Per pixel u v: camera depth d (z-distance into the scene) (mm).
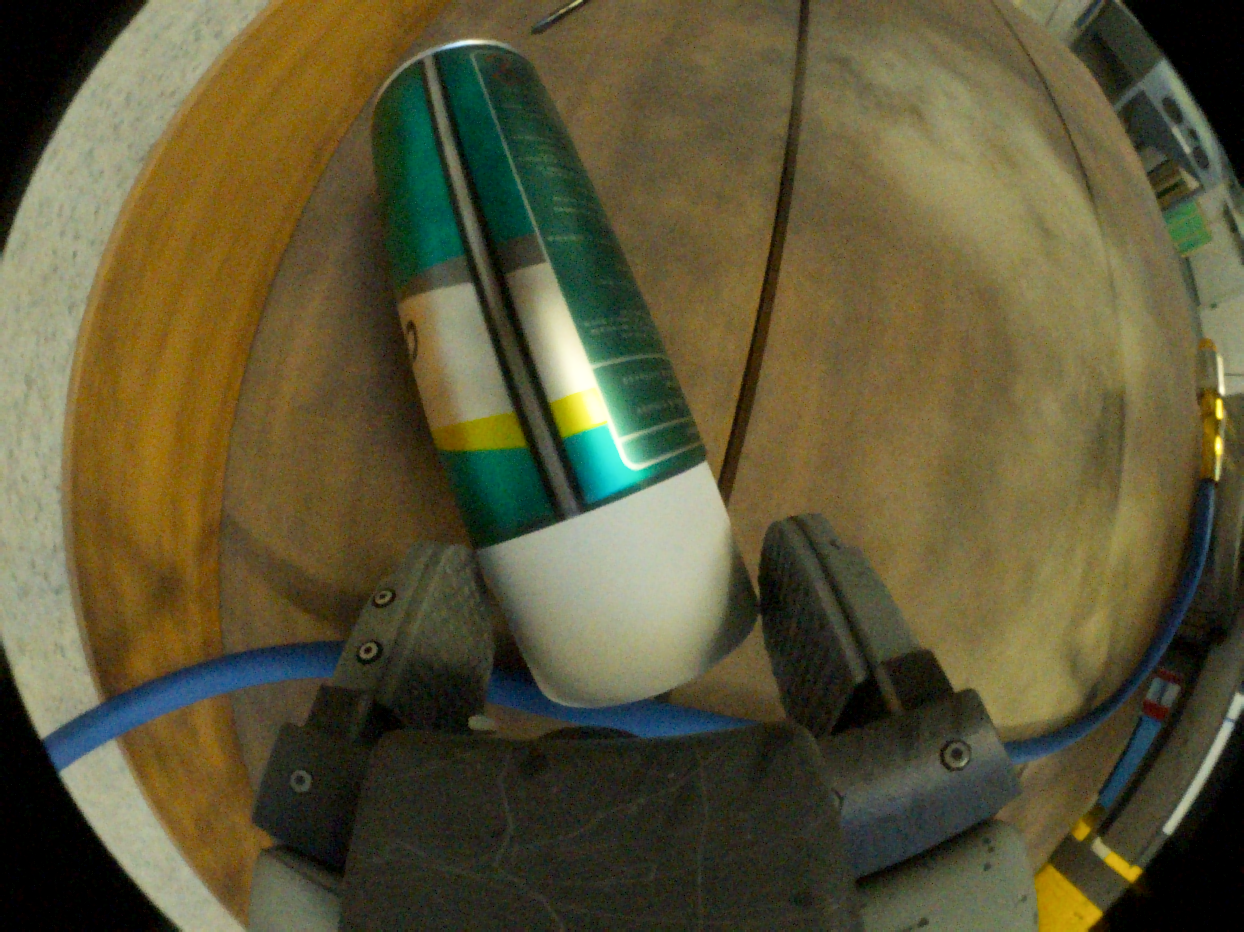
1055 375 144
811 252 149
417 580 80
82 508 59
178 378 111
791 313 148
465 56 92
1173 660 149
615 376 91
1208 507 62
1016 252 146
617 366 92
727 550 100
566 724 144
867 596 69
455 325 88
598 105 153
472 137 89
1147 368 141
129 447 87
